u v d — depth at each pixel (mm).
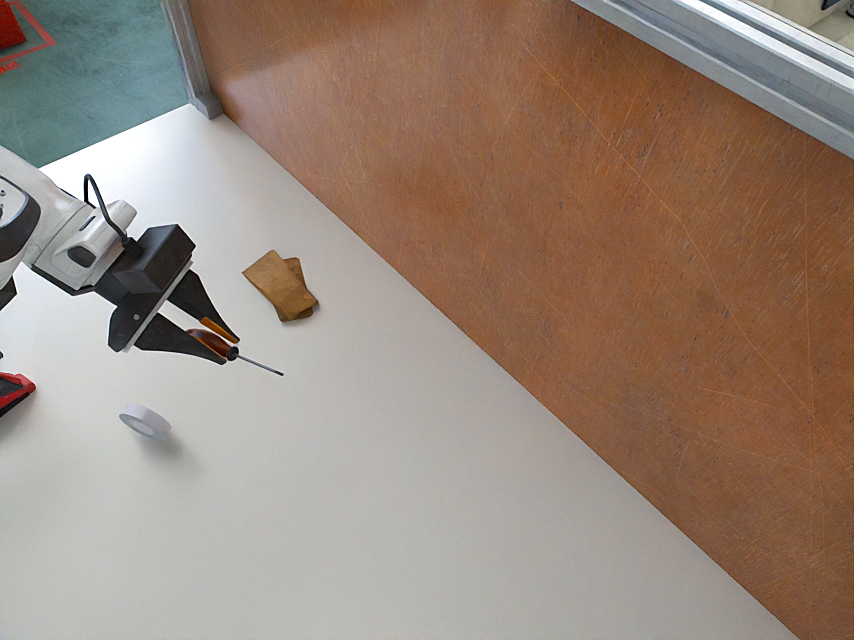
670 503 895
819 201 503
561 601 849
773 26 448
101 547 859
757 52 439
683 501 868
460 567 868
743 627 841
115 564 847
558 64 627
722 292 625
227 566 853
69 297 1093
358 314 1103
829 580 731
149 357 1033
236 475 927
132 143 1324
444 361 1057
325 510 904
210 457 940
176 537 872
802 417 633
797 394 622
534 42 635
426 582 855
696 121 547
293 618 821
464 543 887
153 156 1305
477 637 818
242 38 1126
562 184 714
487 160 792
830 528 685
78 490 902
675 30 485
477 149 795
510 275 891
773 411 658
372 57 859
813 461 653
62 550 854
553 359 924
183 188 1256
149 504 896
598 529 907
